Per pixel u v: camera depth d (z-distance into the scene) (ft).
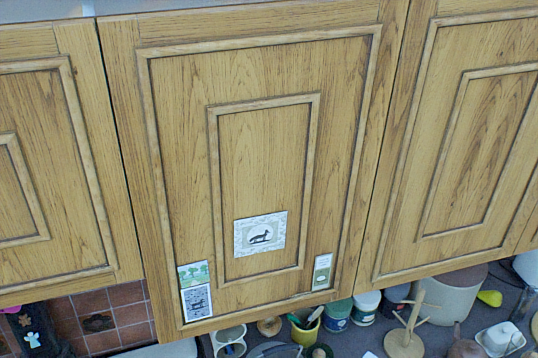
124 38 2.779
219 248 3.981
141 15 2.766
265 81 3.227
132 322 5.952
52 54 2.711
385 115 3.715
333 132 3.662
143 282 5.603
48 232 3.390
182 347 6.103
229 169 3.569
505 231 5.184
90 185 3.258
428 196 4.425
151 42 2.840
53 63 2.716
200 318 4.465
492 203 4.769
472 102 3.918
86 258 3.654
